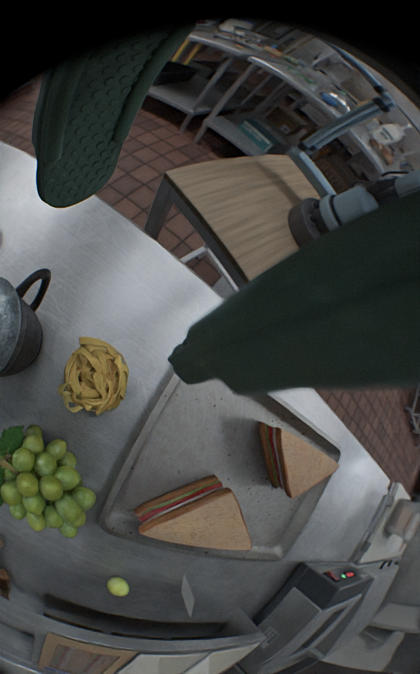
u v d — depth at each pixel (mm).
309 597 319
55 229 155
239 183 324
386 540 692
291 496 282
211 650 184
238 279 371
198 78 594
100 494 208
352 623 426
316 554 430
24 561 143
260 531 326
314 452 295
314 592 321
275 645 265
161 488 243
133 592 222
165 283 230
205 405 264
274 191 366
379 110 112
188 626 270
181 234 1075
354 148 1762
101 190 796
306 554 408
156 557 242
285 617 312
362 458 472
